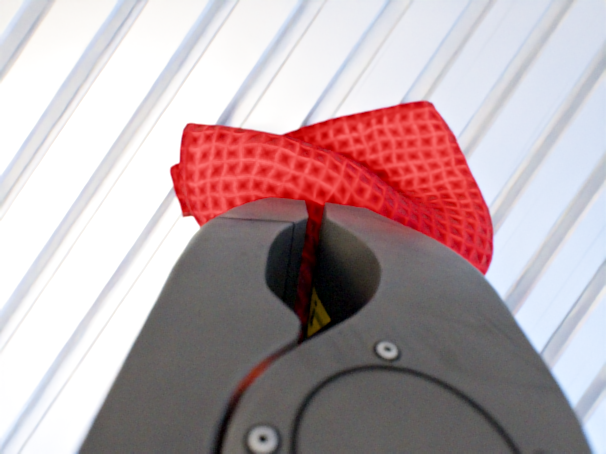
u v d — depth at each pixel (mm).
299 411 52
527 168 215
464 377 61
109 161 196
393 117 193
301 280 140
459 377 61
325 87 196
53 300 194
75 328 196
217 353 59
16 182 201
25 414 205
